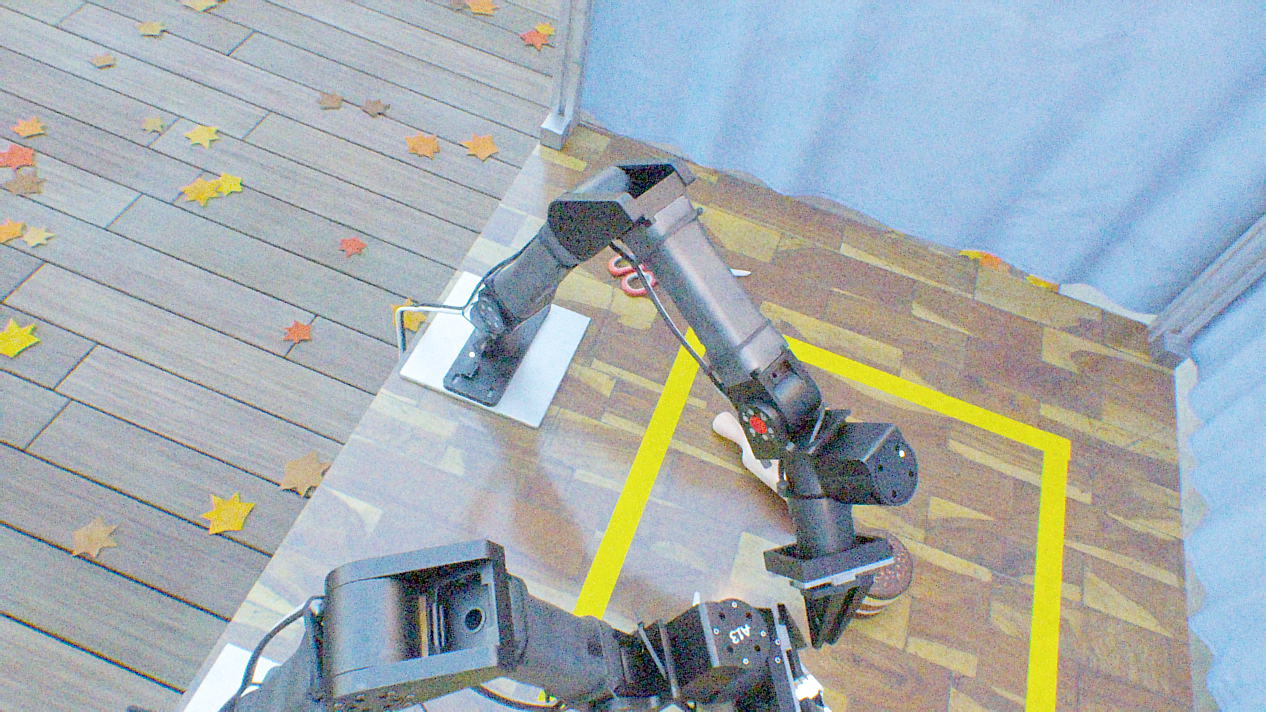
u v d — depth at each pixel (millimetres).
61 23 2661
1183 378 1800
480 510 1047
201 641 1730
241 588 1797
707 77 1343
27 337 2042
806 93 1300
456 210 2478
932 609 1063
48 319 2084
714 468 1129
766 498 1115
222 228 2315
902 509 1137
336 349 2156
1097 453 1237
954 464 1190
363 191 2464
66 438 1924
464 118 2700
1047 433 1244
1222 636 1071
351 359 2146
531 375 1157
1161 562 1151
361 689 548
